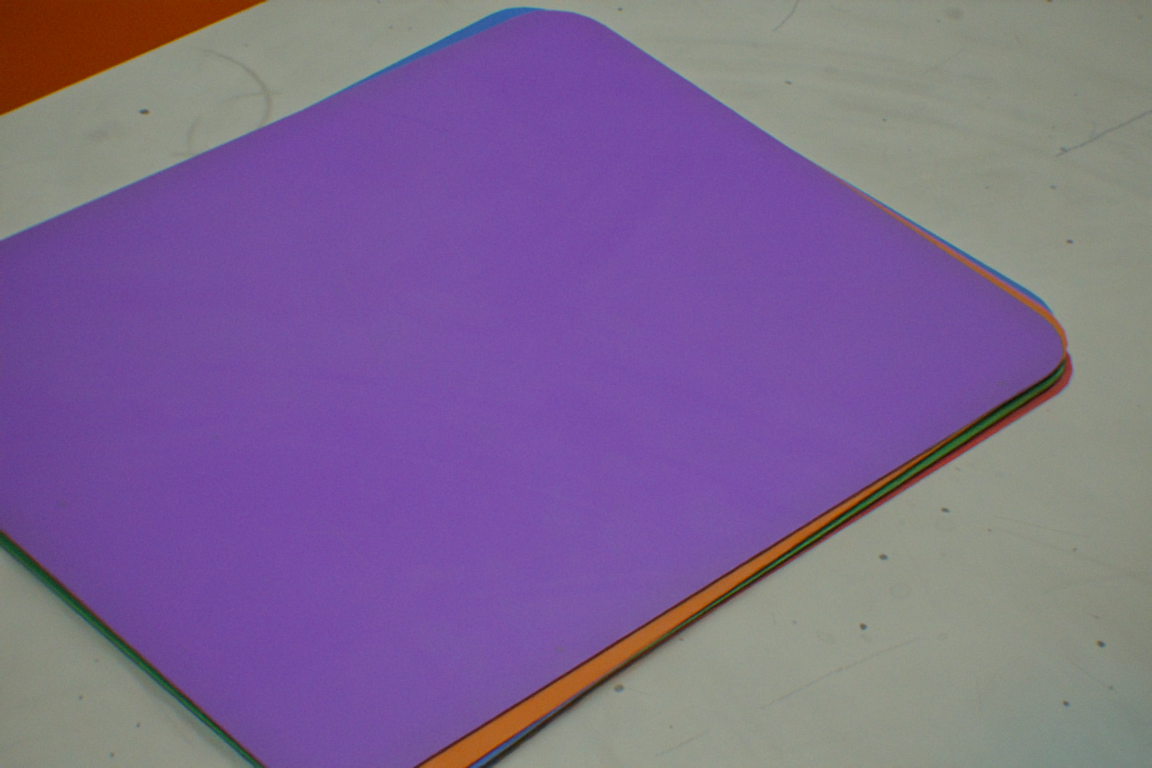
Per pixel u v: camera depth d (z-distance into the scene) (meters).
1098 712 0.829
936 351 0.926
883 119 1.034
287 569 0.816
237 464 0.845
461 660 0.799
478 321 0.908
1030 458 0.907
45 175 0.948
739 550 0.846
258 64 1.009
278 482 0.842
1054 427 0.920
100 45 1.075
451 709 0.785
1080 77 1.071
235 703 0.777
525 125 0.988
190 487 0.836
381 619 0.807
